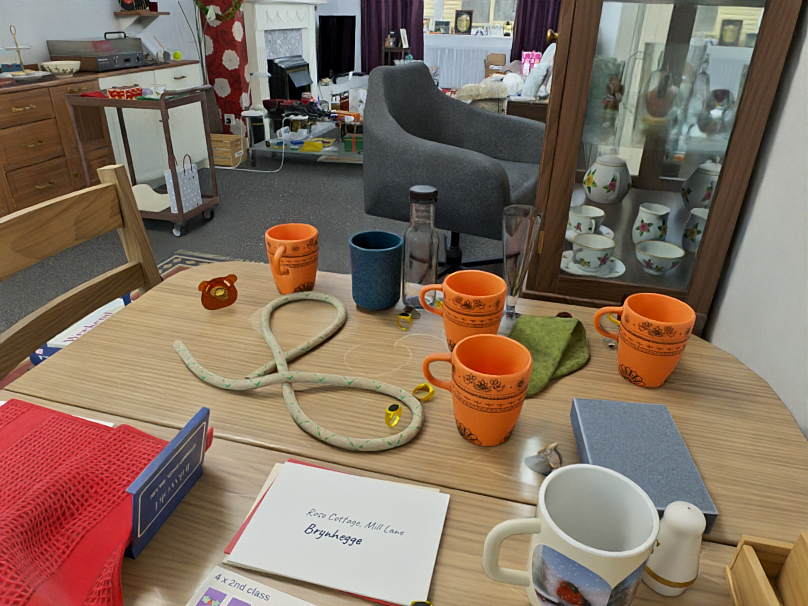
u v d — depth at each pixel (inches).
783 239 30.82
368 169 84.49
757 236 34.59
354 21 276.91
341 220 131.95
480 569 17.42
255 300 33.22
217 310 32.02
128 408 24.02
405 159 78.60
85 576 16.58
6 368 28.95
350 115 165.38
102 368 26.63
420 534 18.26
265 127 199.27
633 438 21.47
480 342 23.05
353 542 17.93
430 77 98.20
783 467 21.60
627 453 20.72
